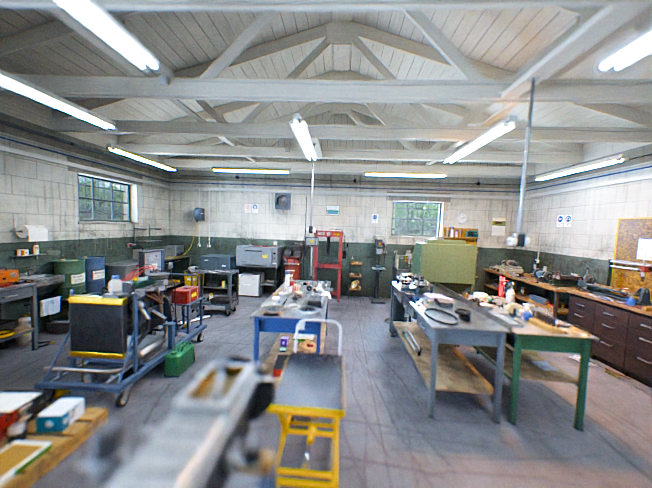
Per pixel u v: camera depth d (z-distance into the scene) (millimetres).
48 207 4140
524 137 3781
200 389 1223
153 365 2911
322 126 3924
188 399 1093
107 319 2650
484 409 2691
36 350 3566
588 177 4733
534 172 6053
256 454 987
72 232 4517
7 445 1949
